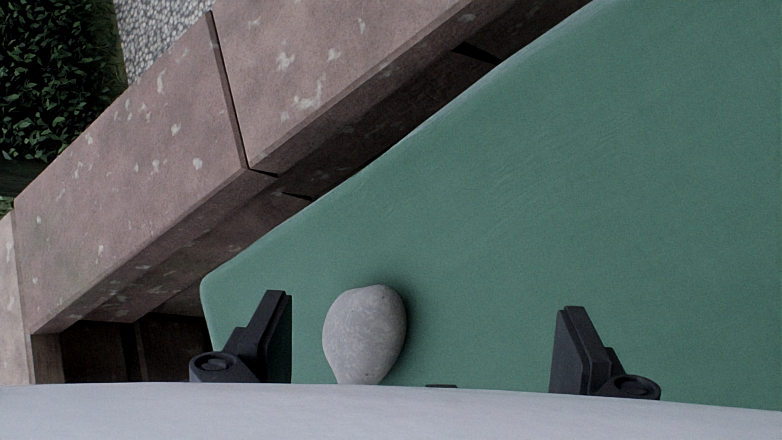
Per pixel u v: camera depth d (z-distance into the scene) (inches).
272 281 33.12
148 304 52.16
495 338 25.90
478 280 26.57
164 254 43.05
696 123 22.36
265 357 7.57
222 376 7.03
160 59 42.04
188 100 39.99
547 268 24.94
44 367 48.55
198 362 7.37
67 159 47.49
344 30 33.18
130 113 43.43
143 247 41.57
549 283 24.84
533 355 24.94
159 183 40.90
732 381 21.03
